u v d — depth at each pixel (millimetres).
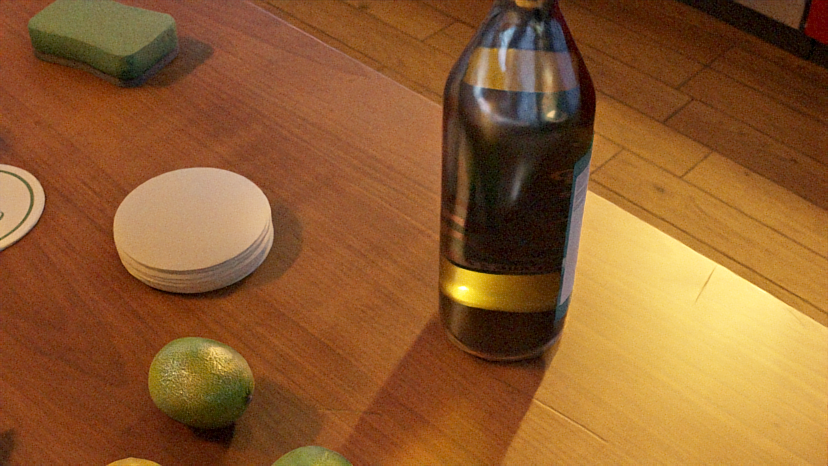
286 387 625
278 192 744
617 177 1999
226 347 591
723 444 596
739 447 595
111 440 596
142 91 826
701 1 2386
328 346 647
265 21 895
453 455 592
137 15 847
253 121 799
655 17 2389
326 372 633
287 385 626
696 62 2267
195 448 594
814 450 592
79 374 629
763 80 2226
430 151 775
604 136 2085
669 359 640
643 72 2238
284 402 617
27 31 888
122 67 815
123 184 749
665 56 2281
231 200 707
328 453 540
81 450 591
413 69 2236
